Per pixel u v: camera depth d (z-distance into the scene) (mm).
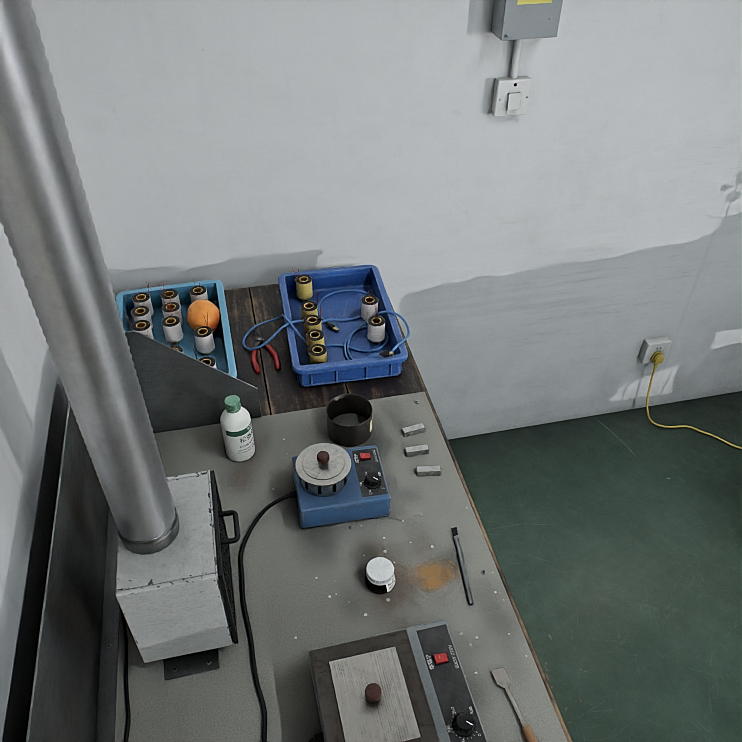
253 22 1491
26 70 571
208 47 1503
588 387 2493
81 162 1600
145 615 979
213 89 1560
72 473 1089
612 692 1851
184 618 1004
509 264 2059
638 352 2431
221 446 1420
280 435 1443
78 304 708
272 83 1580
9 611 903
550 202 1951
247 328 1713
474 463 2427
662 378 2551
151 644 1029
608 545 2186
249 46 1519
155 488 918
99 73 1489
